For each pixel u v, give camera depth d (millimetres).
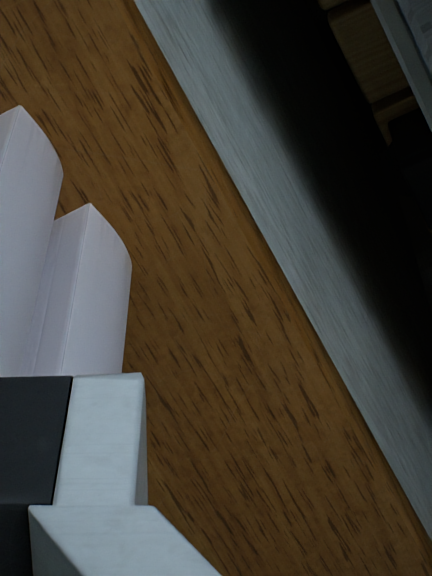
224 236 402
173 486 445
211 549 457
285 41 833
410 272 967
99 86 380
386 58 724
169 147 389
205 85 512
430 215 686
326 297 570
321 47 1054
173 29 498
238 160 511
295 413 432
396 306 797
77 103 382
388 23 558
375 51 722
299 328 420
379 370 625
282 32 838
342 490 446
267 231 506
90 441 90
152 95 381
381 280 781
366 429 453
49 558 83
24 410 93
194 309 414
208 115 492
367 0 714
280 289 415
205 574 78
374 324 675
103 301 363
